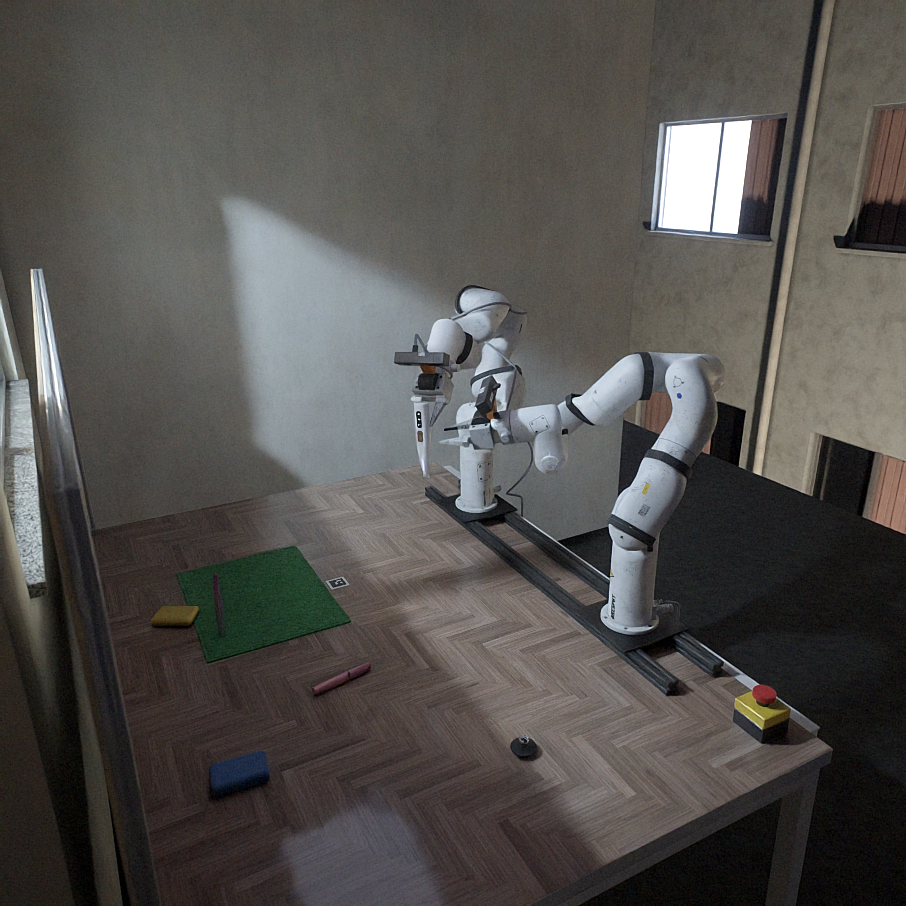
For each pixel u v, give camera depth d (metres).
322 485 2.496
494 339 2.168
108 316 2.536
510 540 2.119
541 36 2.978
